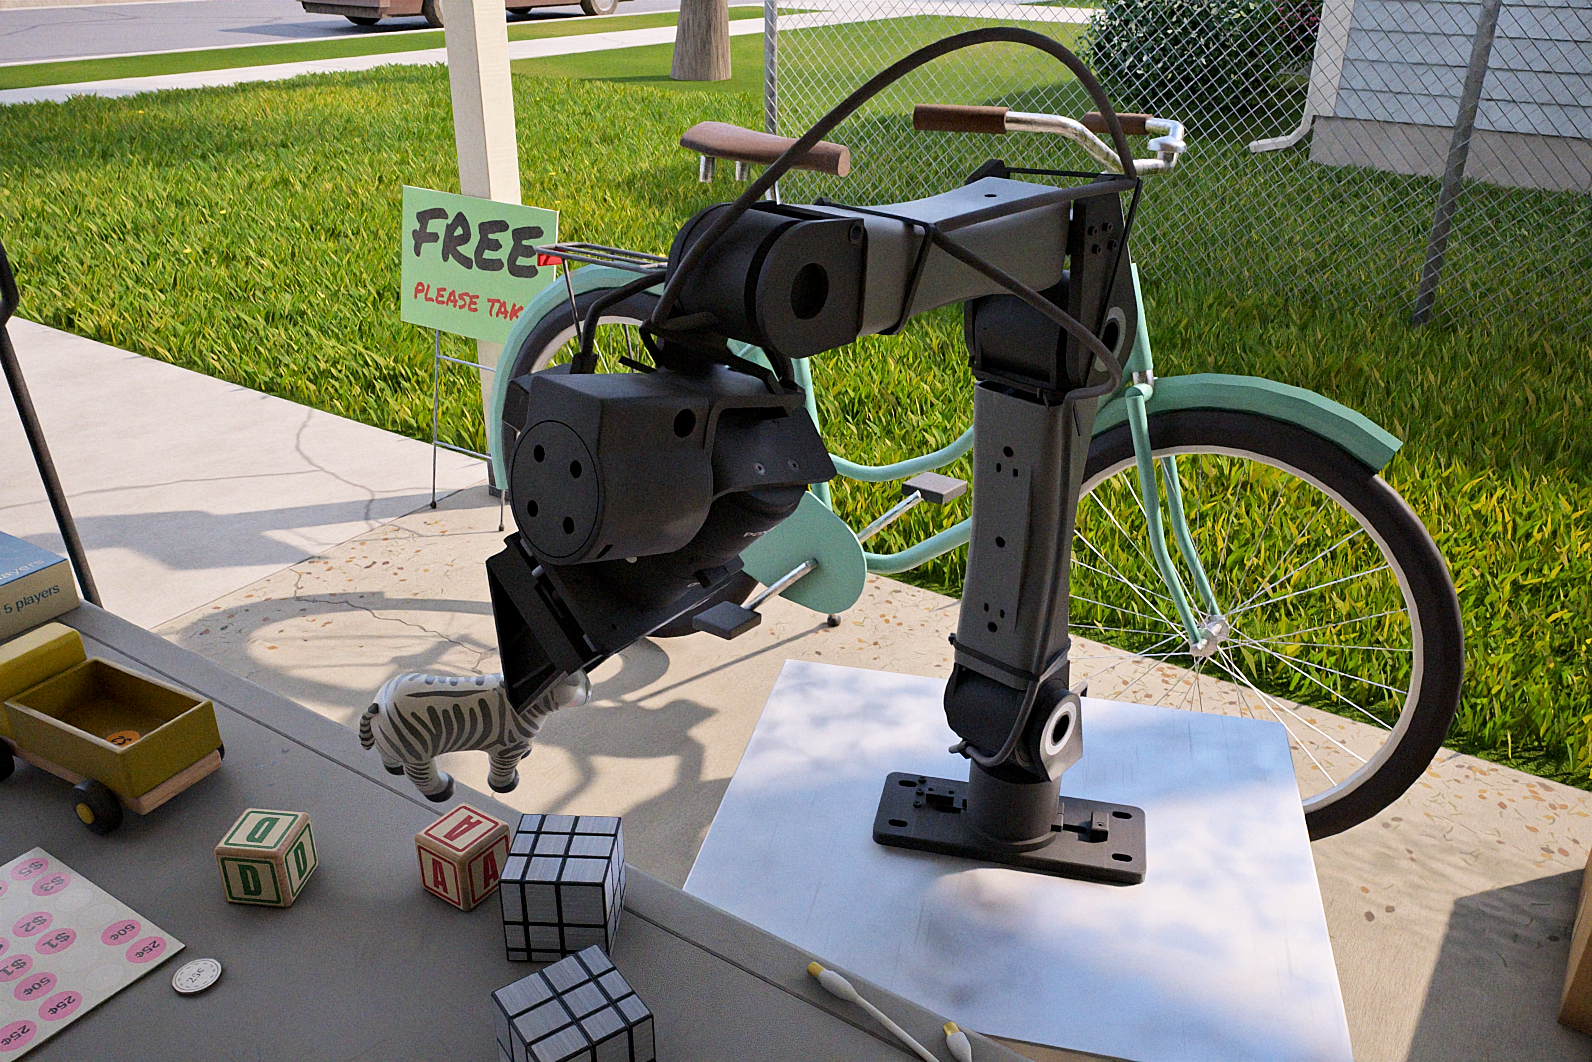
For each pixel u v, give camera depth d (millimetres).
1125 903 851
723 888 860
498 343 2758
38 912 728
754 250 517
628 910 739
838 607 2119
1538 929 1775
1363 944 1745
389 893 749
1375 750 2154
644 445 494
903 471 2037
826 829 916
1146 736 1026
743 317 525
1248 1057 737
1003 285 574
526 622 637
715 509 546
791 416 578
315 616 2515
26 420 1590
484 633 2464
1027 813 872
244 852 721
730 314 530
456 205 2746
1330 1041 749
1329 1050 743
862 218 543
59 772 813
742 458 540
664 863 1875
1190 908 848
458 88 2633
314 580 2649
